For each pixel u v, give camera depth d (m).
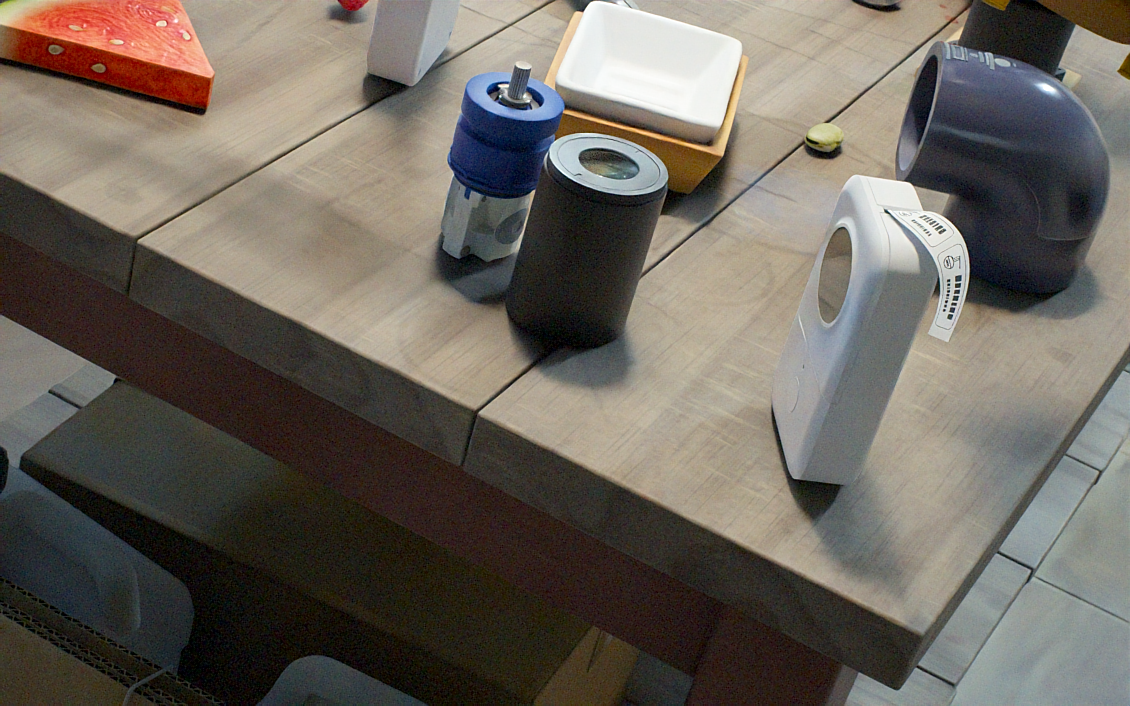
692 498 0.947
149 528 1.380
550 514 0.971
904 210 0.926
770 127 1.248
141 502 1.383
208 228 1.040
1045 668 2.100
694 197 1.163
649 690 1.663
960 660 1.770
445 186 1.118
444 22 1.205
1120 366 1.143
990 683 2.064
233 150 1.102
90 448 1.416
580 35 1.178
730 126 1.156
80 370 1.836
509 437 0.962
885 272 0.898
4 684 1.181
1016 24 1.302
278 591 1.358
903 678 0.919
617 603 1.039
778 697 0.994
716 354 1.043
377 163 1.122
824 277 0.955
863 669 0.926
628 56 1.221
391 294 1.027
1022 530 1.935
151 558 1.391
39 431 1.759
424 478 1.063
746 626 0.985
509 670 1.329
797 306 1.095
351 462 1.081
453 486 1.056
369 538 1.402
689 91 1.210
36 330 1.147
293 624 1.366
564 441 0.961
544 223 0.995
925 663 1.758
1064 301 1.156
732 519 0.941
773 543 0.933
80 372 1.834
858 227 0.923
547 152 1.034
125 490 1.389
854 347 0.918
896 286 0.901
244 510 1.398
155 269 1.021
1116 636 2.164
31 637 1.168
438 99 1.192
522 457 0.964
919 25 1.411
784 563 0.924
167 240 1.024
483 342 1.010
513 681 1.322
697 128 1.129
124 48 1.122
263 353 1.011
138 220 1.032
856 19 1.397
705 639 1.024
